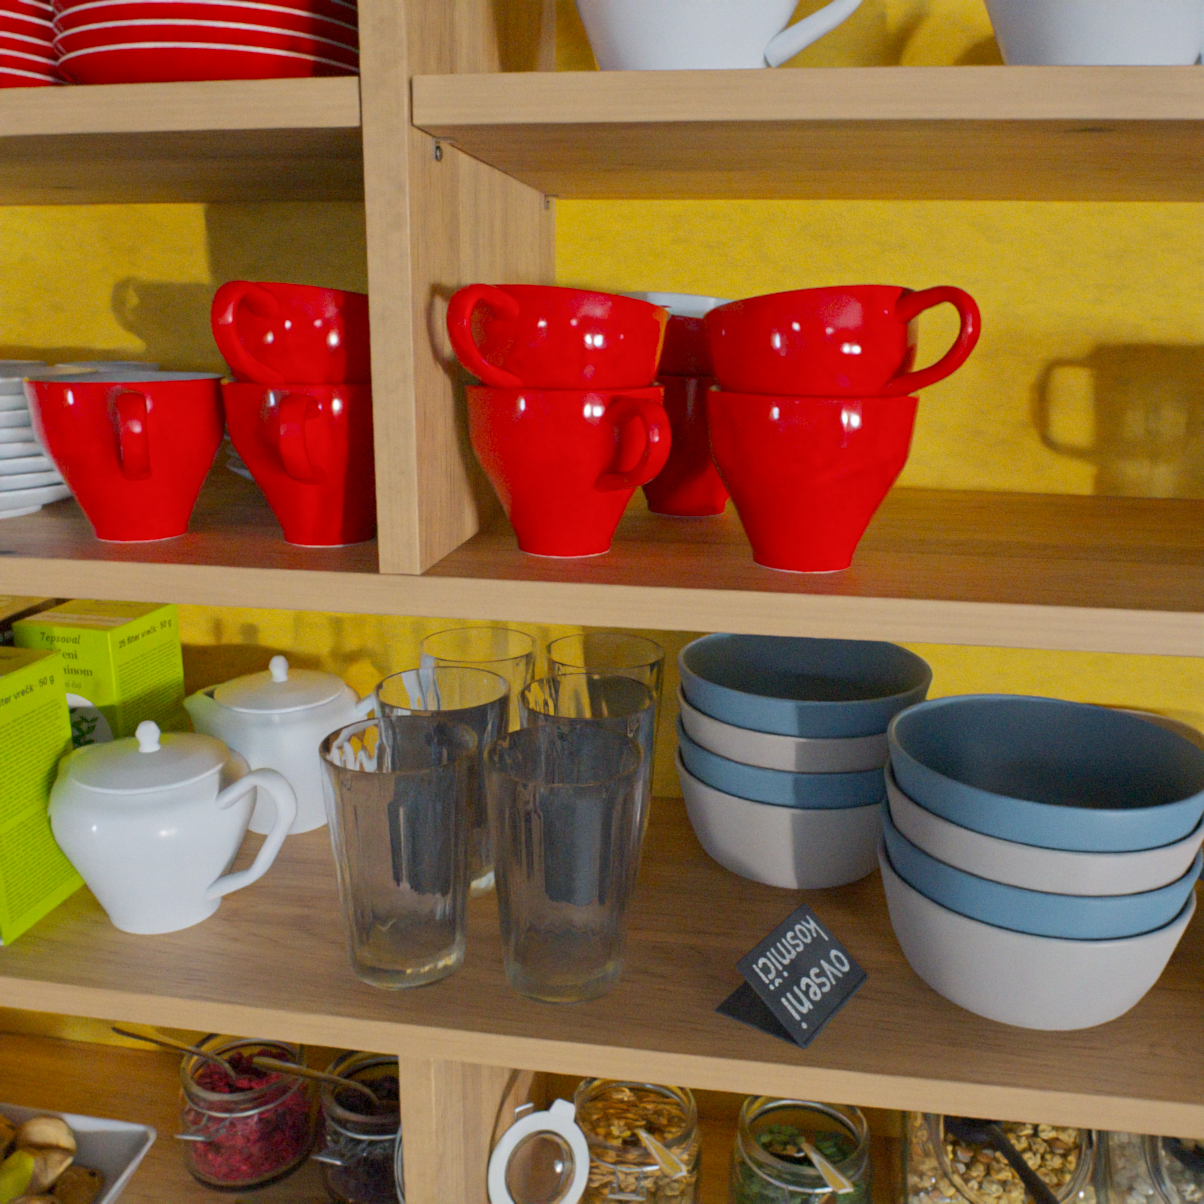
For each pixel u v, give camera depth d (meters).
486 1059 0.534
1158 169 0.508
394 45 0.411
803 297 0.428
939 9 0.643
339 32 0.483
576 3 0.465
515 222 0.599
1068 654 0.728
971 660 0.739
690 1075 0.519
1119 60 0.424
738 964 0.536
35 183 0.617
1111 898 0.477
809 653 0.735
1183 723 0.696
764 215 0.687
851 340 0.430
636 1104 0.786
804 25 0.449
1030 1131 0.724
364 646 0.803
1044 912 0.483
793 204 0.683
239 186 0.633
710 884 0.673
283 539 0.533
